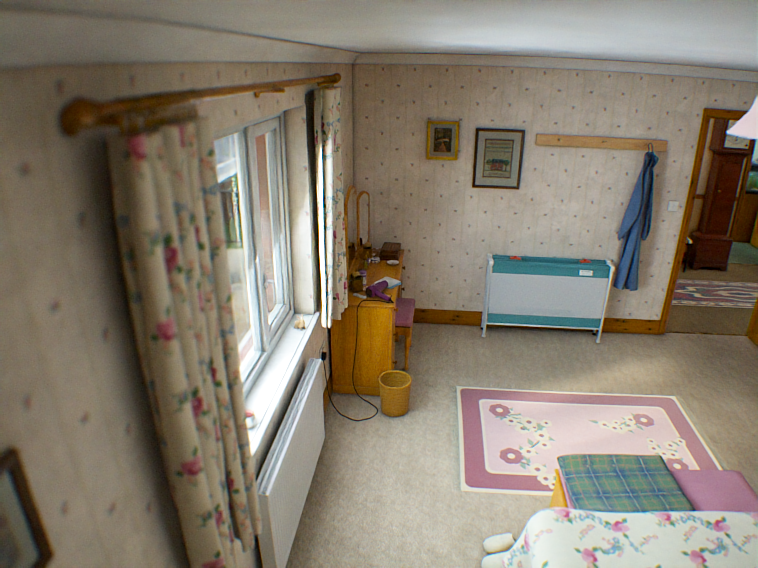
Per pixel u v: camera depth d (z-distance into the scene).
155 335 1.122
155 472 1.348
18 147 0.826
